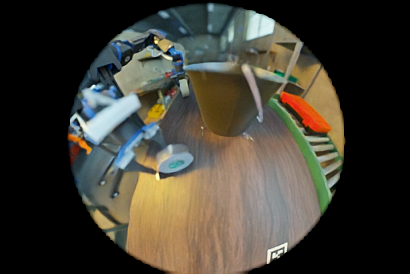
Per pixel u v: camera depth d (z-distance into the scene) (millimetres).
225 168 243
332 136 281
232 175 228
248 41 1303
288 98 416
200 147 291
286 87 799
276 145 282
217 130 292
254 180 213
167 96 1654
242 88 126
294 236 78
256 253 81
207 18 1826
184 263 75
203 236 129
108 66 111
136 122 313
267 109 445
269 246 85
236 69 94
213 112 218
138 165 138
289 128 373
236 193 196
